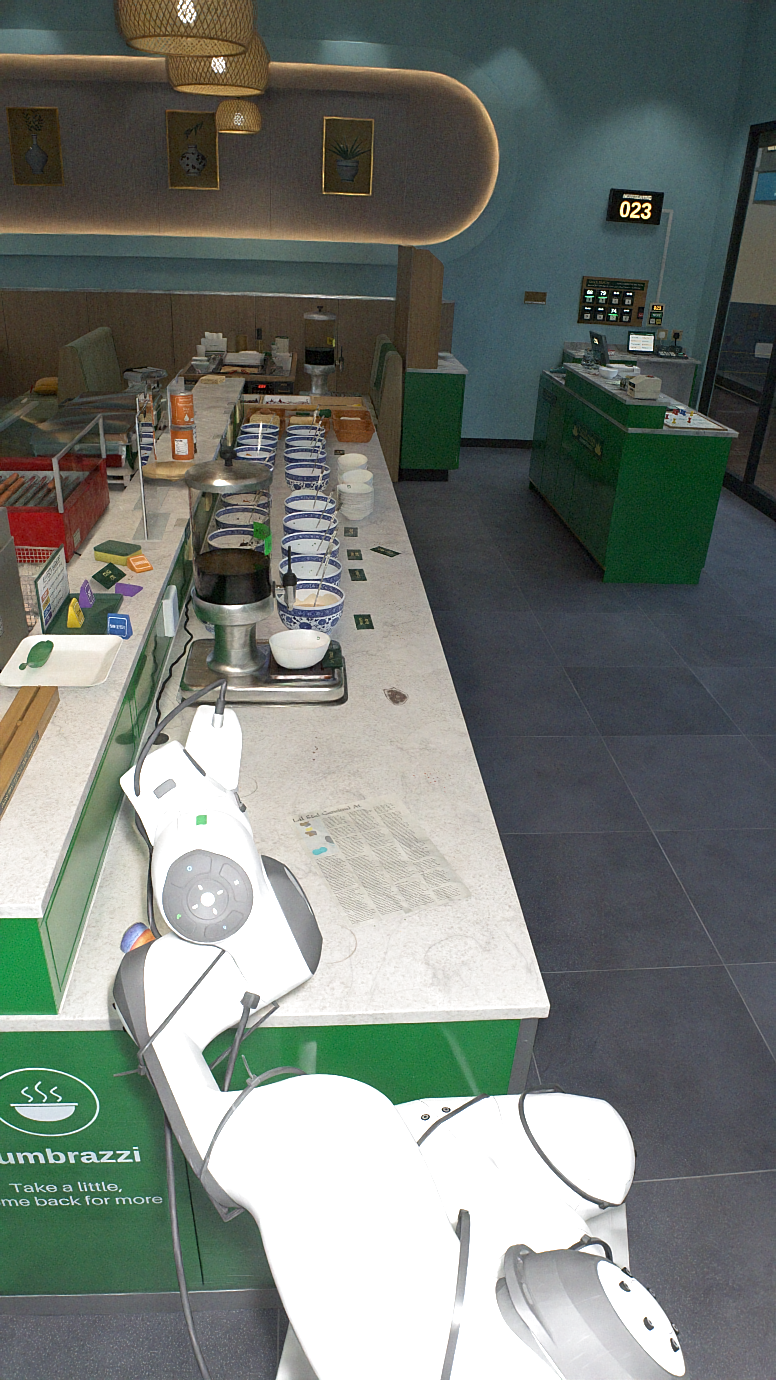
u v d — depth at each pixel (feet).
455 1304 1.434
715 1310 5.163
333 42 19.831
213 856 2.157
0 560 6.135
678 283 23.300
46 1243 4.564
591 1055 6.852
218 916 2.149
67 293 22.177
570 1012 7.230
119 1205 4.430
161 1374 4.739
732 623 14.632
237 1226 4.600
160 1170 4.303
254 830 4.894
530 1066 6.741
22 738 4.228
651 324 23.681
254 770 5.415
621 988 7.482
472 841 4.895
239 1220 4.573
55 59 19.642
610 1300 1.458
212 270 22.272
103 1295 4.895
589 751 10.860
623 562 15.835
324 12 19.697
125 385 23.421
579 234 22.526
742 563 17.348
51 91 19.997
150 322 22.700
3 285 21.999
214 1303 5.020
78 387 19.534
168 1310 5.027
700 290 23.428
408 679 6.564
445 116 20.915
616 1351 1.382
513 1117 2.514
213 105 20.450
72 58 19.665
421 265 19.073
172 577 6.909
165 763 2.557
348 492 9.625
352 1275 1.454
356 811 5.090
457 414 20.740
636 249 22.804
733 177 21.500
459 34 20.123
